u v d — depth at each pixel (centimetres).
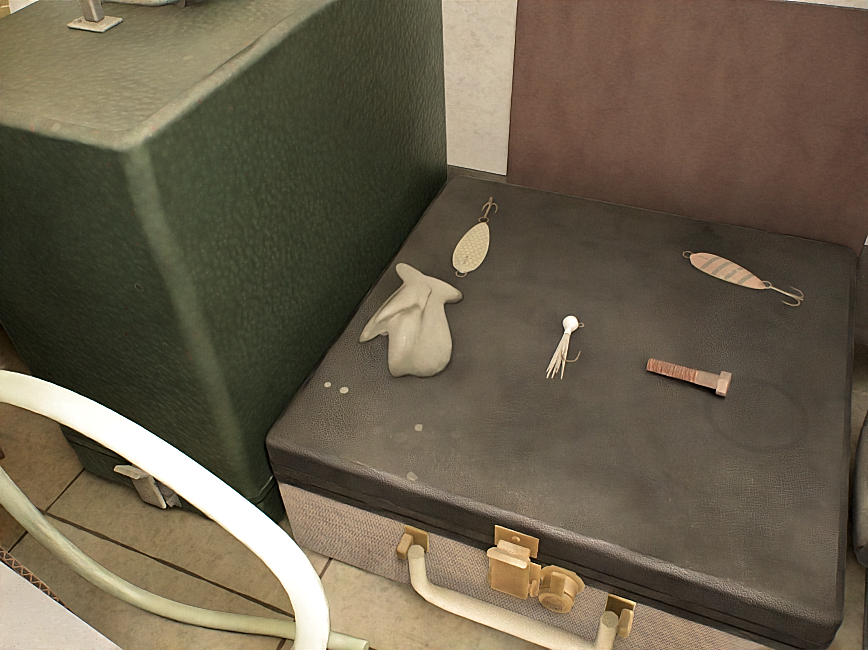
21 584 37.8
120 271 41.4
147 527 59.4
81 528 59.6
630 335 54.1
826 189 61.3
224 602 54.7
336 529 52.6
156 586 55.8
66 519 60.2
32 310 48.2
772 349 52.6
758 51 57.6
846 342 52.8
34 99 38.2
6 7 47.7
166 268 39.9
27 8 47.1
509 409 49.6
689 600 42.0
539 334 54.5
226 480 53.0
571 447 47.2
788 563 41.1
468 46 67.7
